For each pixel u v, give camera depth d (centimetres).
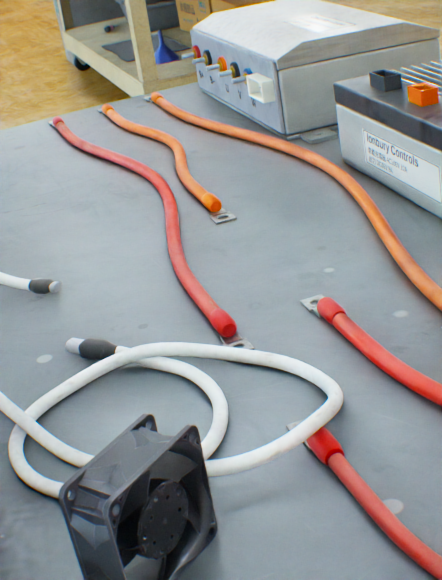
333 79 88.3
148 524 36.1
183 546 39.3
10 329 61.7
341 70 88.2
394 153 71.1
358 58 88.3
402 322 54.7
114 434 48.7
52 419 50.9
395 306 56.6
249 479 43.6
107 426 49.5
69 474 46.0
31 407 50.8
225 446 46.3
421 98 68.2
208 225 72.8
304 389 49.9
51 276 68.5
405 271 59.3
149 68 342.3
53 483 44.1
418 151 67.4
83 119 108.7
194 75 348.4
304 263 64.0
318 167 80.3
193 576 38.2
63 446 46.9
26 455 48.1
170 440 36.9
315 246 66.2
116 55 402.6
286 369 51.3
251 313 58.6
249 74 91.7
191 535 39.4
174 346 53.5
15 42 637.5
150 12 436.2
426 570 36.3
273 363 51.8
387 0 569.6
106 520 33.9
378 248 64.4
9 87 496.3
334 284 60.5
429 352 51.2
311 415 44.1
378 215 67.0
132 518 35.9
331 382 48.1
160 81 345.0
